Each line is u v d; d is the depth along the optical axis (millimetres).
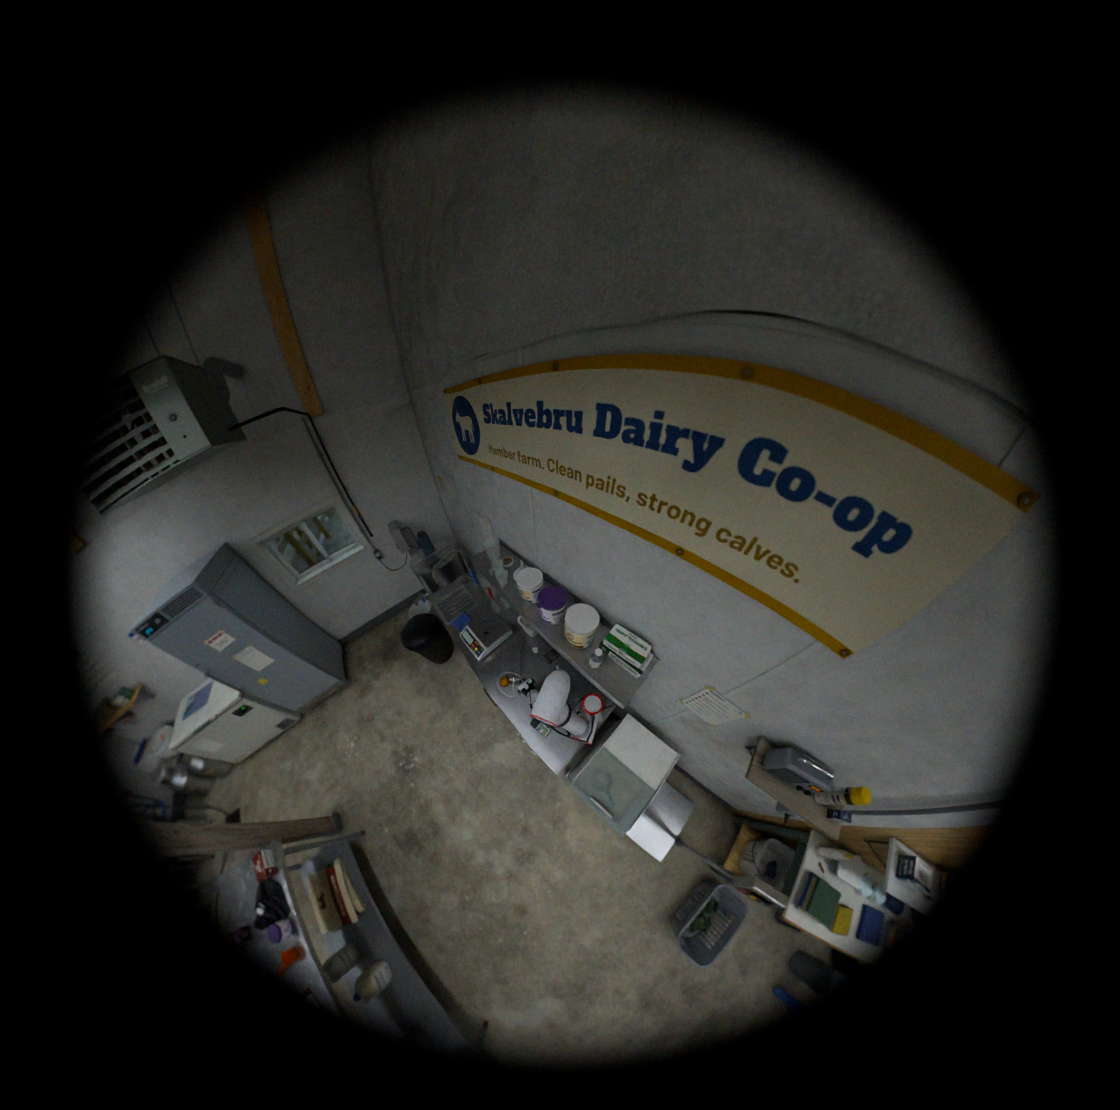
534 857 1003
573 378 509
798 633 405
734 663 607
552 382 564
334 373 981
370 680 1950
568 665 1412
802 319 150
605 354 419
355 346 968
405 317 813
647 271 232
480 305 508
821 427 212
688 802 1210
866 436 163
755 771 531
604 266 266
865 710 287
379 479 1774
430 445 1775
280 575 1337
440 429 1406
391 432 1625
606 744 1146
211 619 614
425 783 1329
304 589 1589
